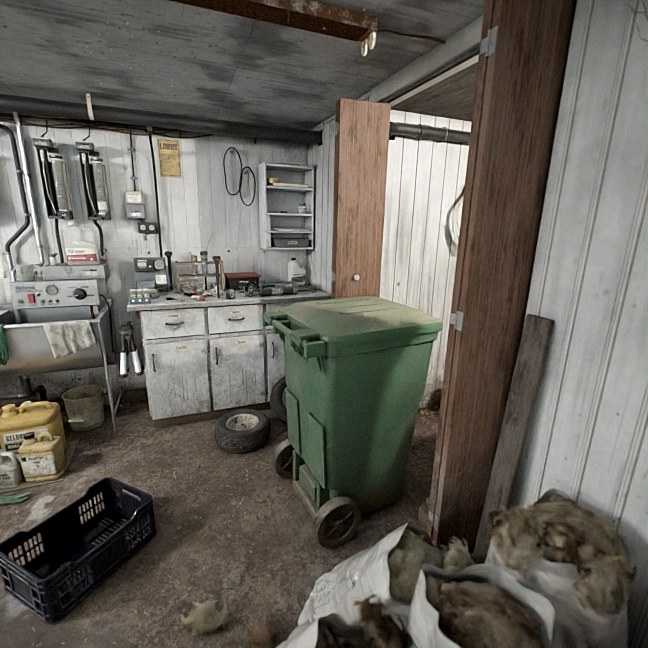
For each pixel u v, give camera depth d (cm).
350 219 214.3
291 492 212.7
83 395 284.3
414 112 244.5
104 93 228.6
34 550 162.2
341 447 171.7
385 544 121.2
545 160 117.0
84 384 299.8
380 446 184.0
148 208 285.5
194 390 271.3
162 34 154.4
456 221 266.3
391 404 176.5
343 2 129.4
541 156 116.2
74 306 277.7
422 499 209.4
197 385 271.2
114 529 183.3
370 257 224.1
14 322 266.2
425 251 276.3
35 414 225.8
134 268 278.1
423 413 304.9
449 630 82.7
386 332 160.1
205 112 264.5
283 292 283.1
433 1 127.6
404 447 192.8
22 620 141.9
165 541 178.4
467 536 151.6
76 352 244.6
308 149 307.3
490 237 118.1
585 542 93.6
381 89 202.1
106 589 154.6
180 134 278.3
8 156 247.7
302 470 201.5
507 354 132.9
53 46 167.2
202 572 163.1
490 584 98.4
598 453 109.6
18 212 257.0
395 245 265.7
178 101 241.2
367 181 211.6
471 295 121.5
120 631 138.9
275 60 177.3
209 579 160.0
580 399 113.4
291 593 154.7
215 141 291.1
